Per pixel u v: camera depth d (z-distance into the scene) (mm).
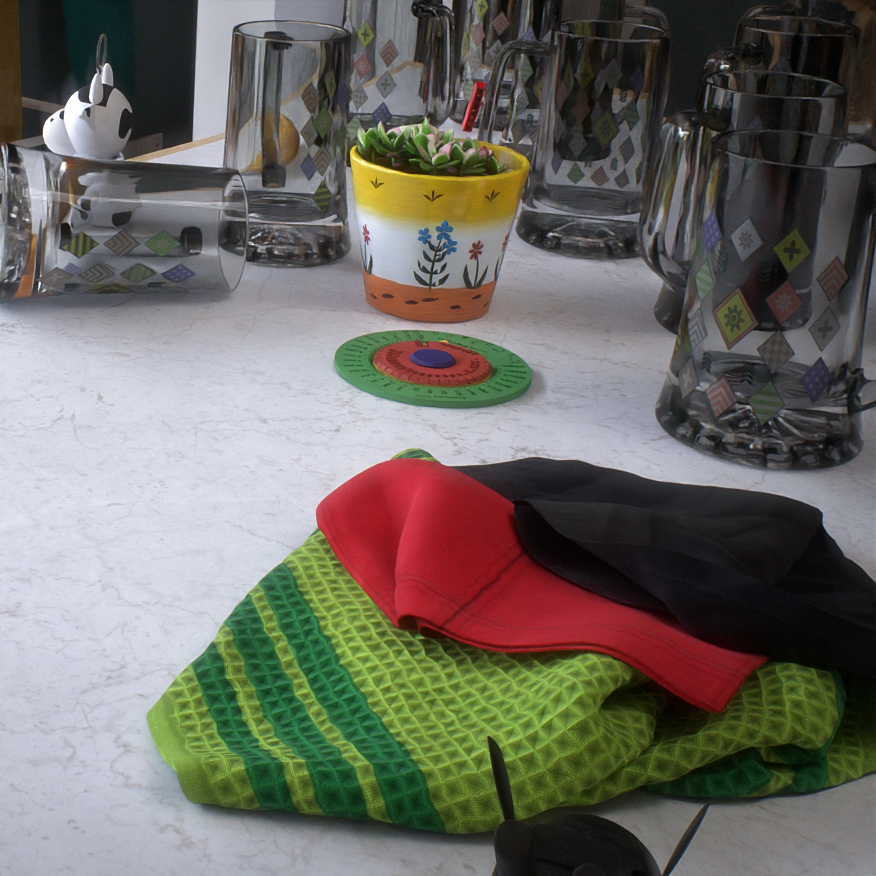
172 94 2951
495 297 1058
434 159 966
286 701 597
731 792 562
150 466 799
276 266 1105
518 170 988
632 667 572
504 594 643
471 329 1000
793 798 571
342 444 831
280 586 659
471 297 1005
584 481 785
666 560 617
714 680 570
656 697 580
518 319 1020
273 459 811
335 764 546
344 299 1045
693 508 744
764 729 562
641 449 839
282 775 542
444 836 542
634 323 1020
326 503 707
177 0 2907
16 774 564
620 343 985
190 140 3022
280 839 537
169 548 720
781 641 593
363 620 633
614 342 987
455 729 565
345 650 616
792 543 706
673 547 670
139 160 1372
